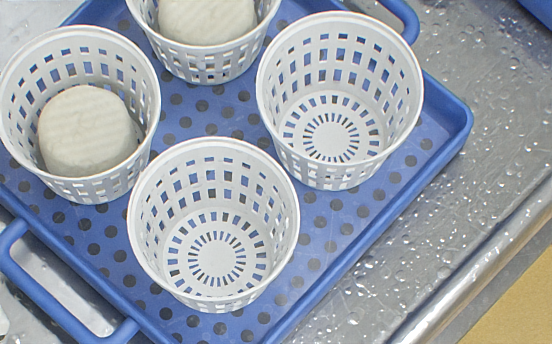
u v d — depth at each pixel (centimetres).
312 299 71.7
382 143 76.5
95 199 74.0
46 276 75.4
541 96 78.0
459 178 76.8
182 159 69.4
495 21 79.1
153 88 69.7
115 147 72.1
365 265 75.6
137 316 71.4
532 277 164.6
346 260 72.1
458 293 71.1
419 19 79.1
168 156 68.7
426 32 78.9
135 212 68.2
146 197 69.3
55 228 75.4
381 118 76.4
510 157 77.1
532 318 163.4
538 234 145.0
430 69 78.4
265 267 74.8
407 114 70.8
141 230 69.5
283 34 70.0
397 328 74.6
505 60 78.5
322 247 75.1
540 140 77.3
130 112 76.5
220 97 77.2
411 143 76.6
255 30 69.8
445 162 75.4
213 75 77.5
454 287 71.1
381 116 76.3
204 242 75.2
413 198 75.3
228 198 75.8
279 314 74.2
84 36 70.5
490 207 76.4
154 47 74.3
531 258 144.4
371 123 76.9
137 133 76.6
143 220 69.9
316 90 77.1
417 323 70.7
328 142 76.5
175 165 69.6
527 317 163.4
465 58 78.5
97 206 75.7
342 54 77.9
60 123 72.3
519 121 77.6
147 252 70.2
